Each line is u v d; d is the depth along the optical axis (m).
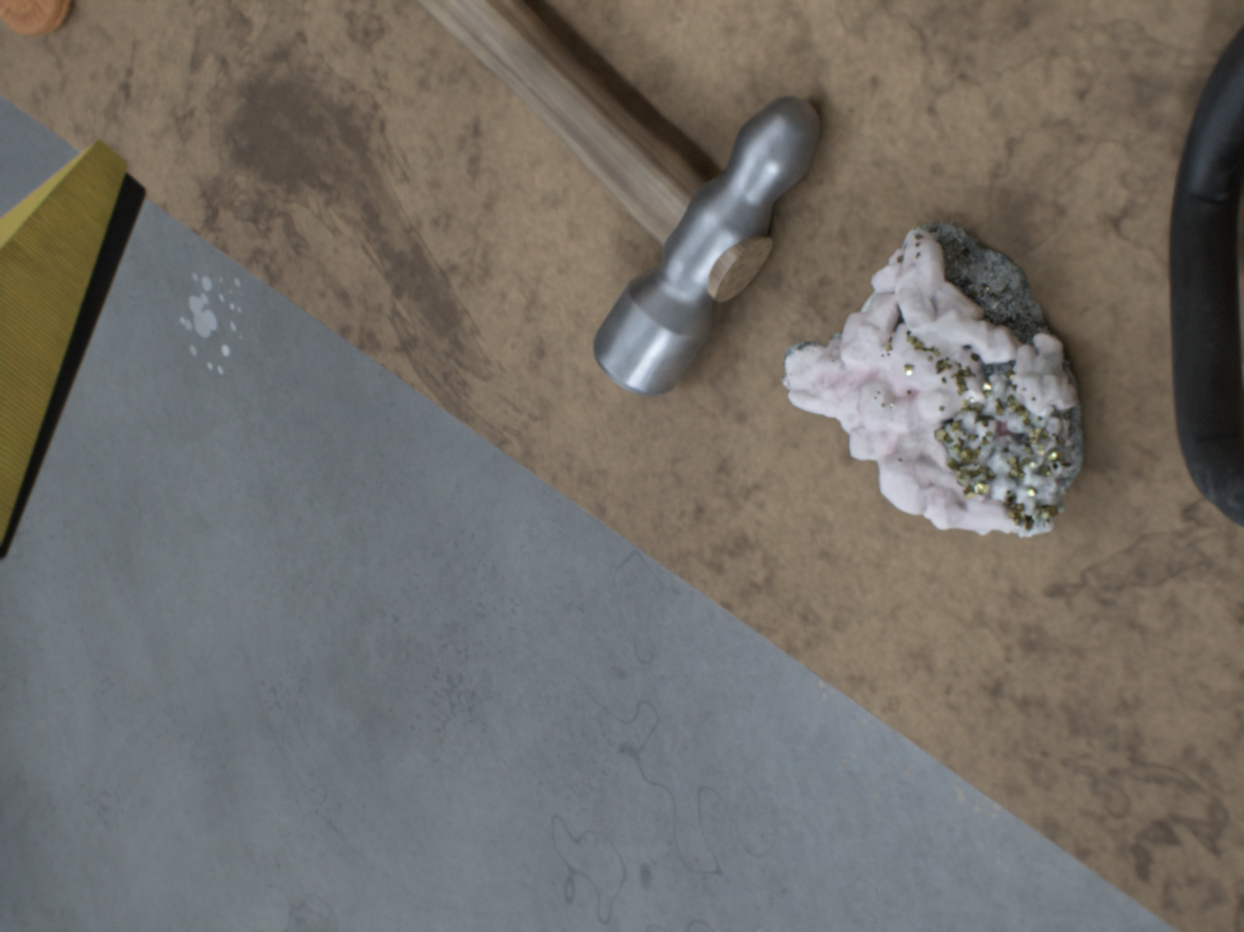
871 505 0.559
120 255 0.104
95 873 2.571
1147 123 0.481
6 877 2.726
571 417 0.627
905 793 1.686
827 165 0.543
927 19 0.514
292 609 2.181
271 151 0.692
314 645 2.170
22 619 2.552
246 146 0.700
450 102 0.631
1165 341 0.490
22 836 2.673
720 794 1.826
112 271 0.103
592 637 1.889
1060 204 0.500
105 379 2.317
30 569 2.514
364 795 2.170
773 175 0.533
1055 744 0.536
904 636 0.561
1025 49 0.497
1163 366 0.492
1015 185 0.508
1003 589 0.536
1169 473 0.497
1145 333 0.493
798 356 0.530
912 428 0.503
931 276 0.500
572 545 1.880
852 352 0.513
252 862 2.336
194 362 2.199
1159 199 0.483
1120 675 0.519
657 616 1.828
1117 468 0.506
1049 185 0.501
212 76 0.704
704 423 0.592
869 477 0.557
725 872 1.843
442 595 2.015
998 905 1.649
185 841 2.419
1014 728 0.544
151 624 2.365
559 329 0.622
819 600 0.578
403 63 0.641
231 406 2.173
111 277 0.102
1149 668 0.513
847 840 1.739
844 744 1.718
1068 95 0.493
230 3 0.689
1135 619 0.512
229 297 2.134
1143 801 0.522
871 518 0.560
